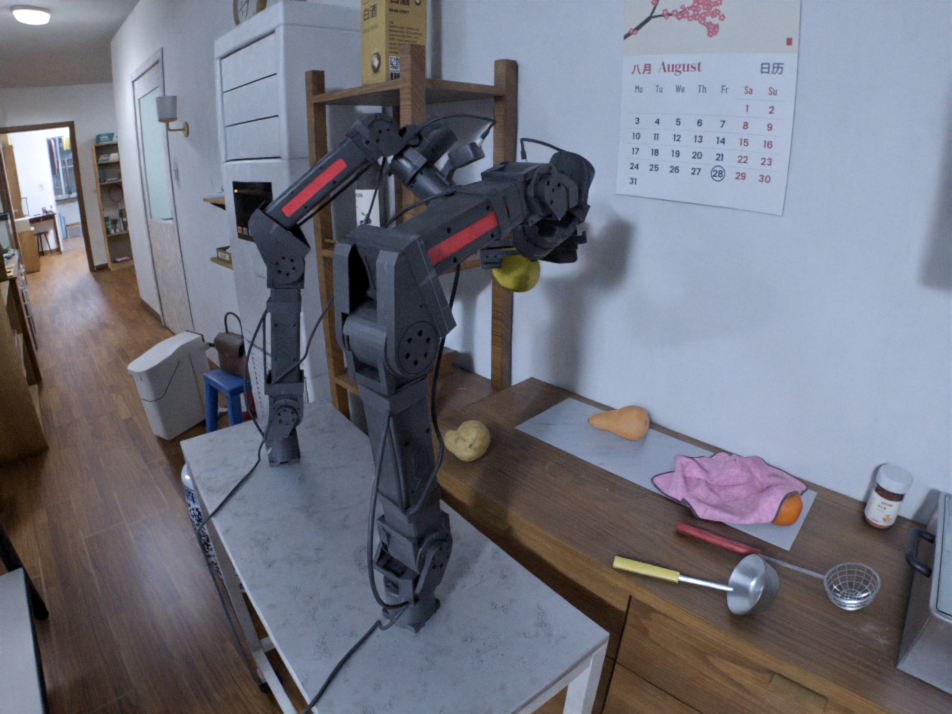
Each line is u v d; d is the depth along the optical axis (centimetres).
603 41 90.7
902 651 48.6
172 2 246.0
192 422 262.4
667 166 89.4
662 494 82.6
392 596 58.2
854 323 74.5
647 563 68.5
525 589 66.4
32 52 371.0
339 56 121.8
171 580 163.6
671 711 68.1
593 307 110.0
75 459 227.4
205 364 266.9
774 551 69.0
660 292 98.1
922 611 48.0
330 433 102.9
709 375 95.4
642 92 88.3
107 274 620.9
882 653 50.3
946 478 68.3
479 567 70.1
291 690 129.6
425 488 53.4
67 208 983.8
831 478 82.8
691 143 85.0
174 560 172.9
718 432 96.9
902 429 72.3
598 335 111.0
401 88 89.2
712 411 96.8
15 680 97.0
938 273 63.5
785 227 78.5
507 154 109.5
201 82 233.7
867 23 60.1
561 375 121.3
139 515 194.2
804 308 79.8
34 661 102.2
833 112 67.9
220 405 288.2
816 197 73.7
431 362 48.3
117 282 575.7
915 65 57.6
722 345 92.0
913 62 57.7
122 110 385.9
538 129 106.9
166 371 243.0
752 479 84.6
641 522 76.6
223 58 138.5
